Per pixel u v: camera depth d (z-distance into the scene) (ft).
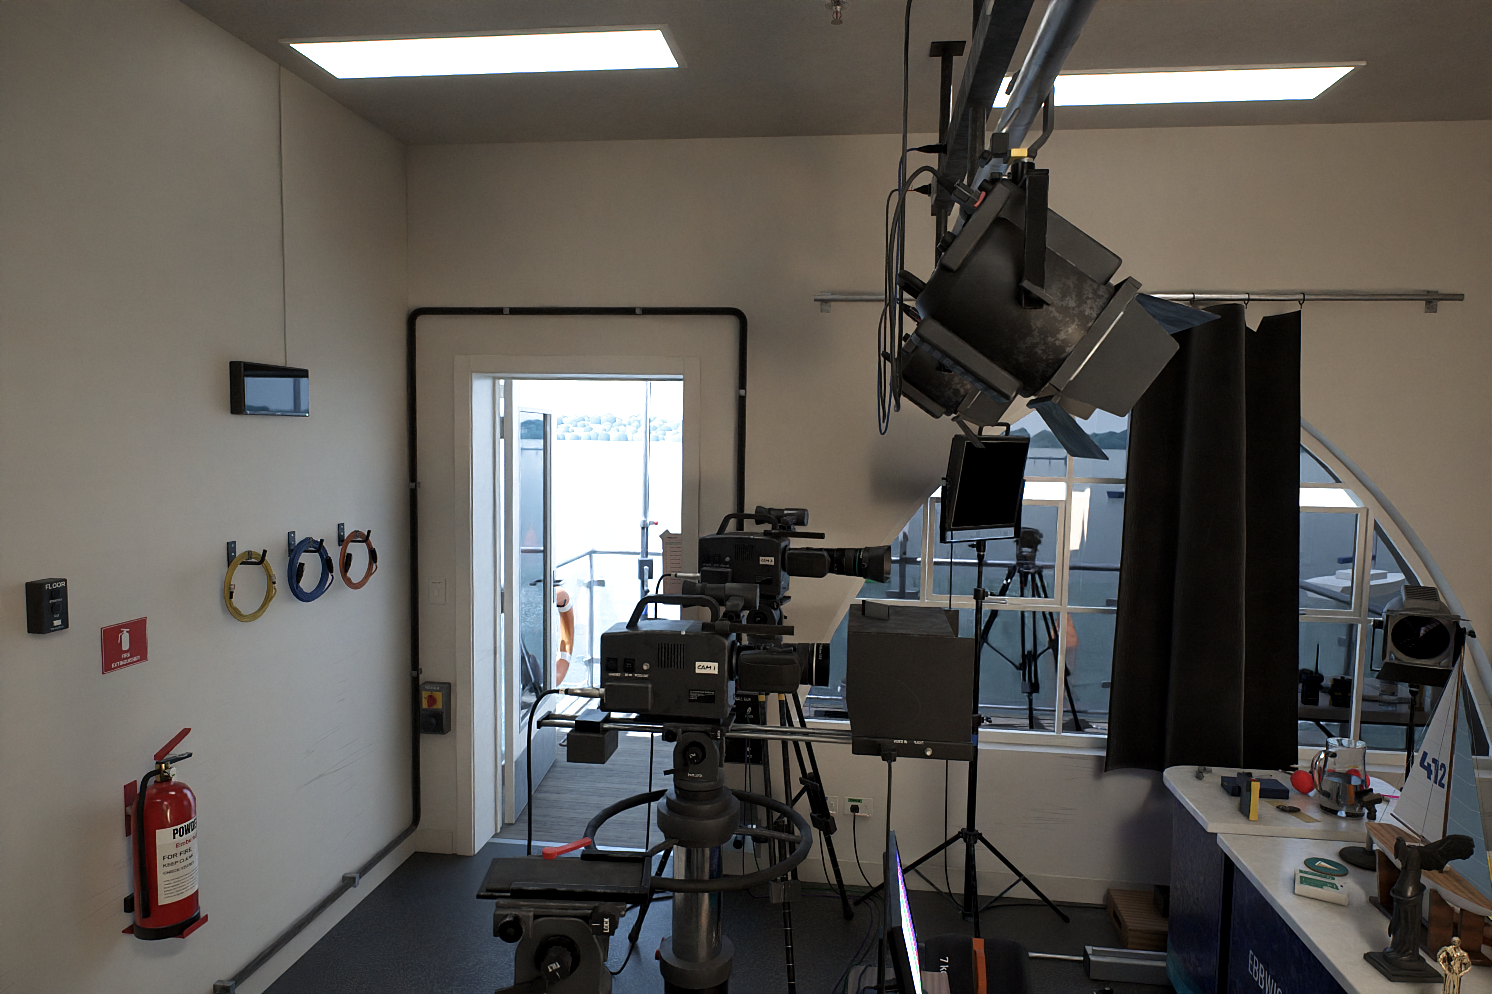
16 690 6.952
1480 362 11.083
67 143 7.266
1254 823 8.642
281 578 10.101
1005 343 4.158
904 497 12.063
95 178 7.537
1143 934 10.874
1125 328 4.036
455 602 12.955
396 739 12.726
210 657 9.026
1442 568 11.307
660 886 6.169
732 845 12.897
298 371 10.050
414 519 12.758
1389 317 11.173
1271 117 10.917
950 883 12.326
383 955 10.640
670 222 12.181
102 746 7.760
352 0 8.327
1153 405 11.507
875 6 8.271
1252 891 8.026
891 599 12.561
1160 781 11.921
